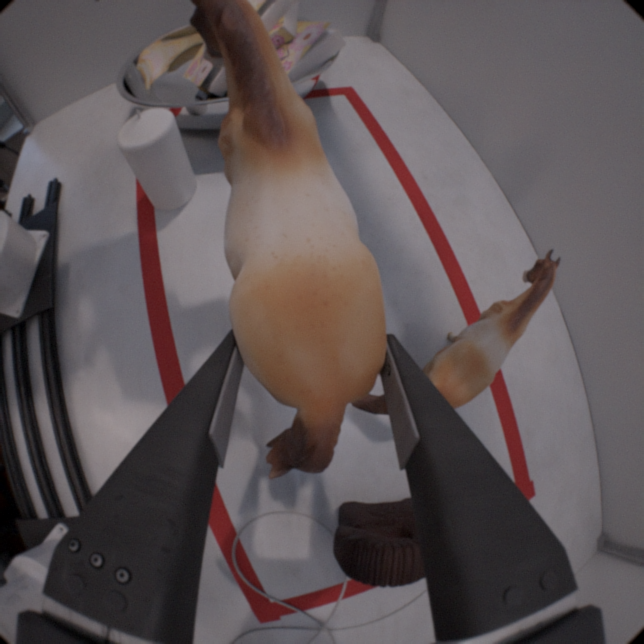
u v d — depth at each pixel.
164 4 0.312
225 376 0.091
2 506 0.736
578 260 0.334
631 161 0.192
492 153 0.421
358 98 0.456
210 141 0.402
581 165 0.270
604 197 0.255
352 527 0.226
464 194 0.422
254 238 0.090
